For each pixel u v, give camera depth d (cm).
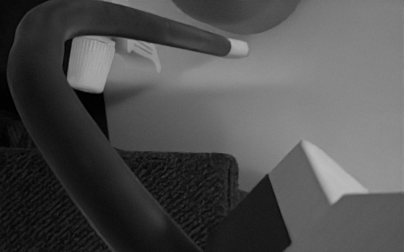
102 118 53.4
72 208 42.3
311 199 6.3
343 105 48.9
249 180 50.8
